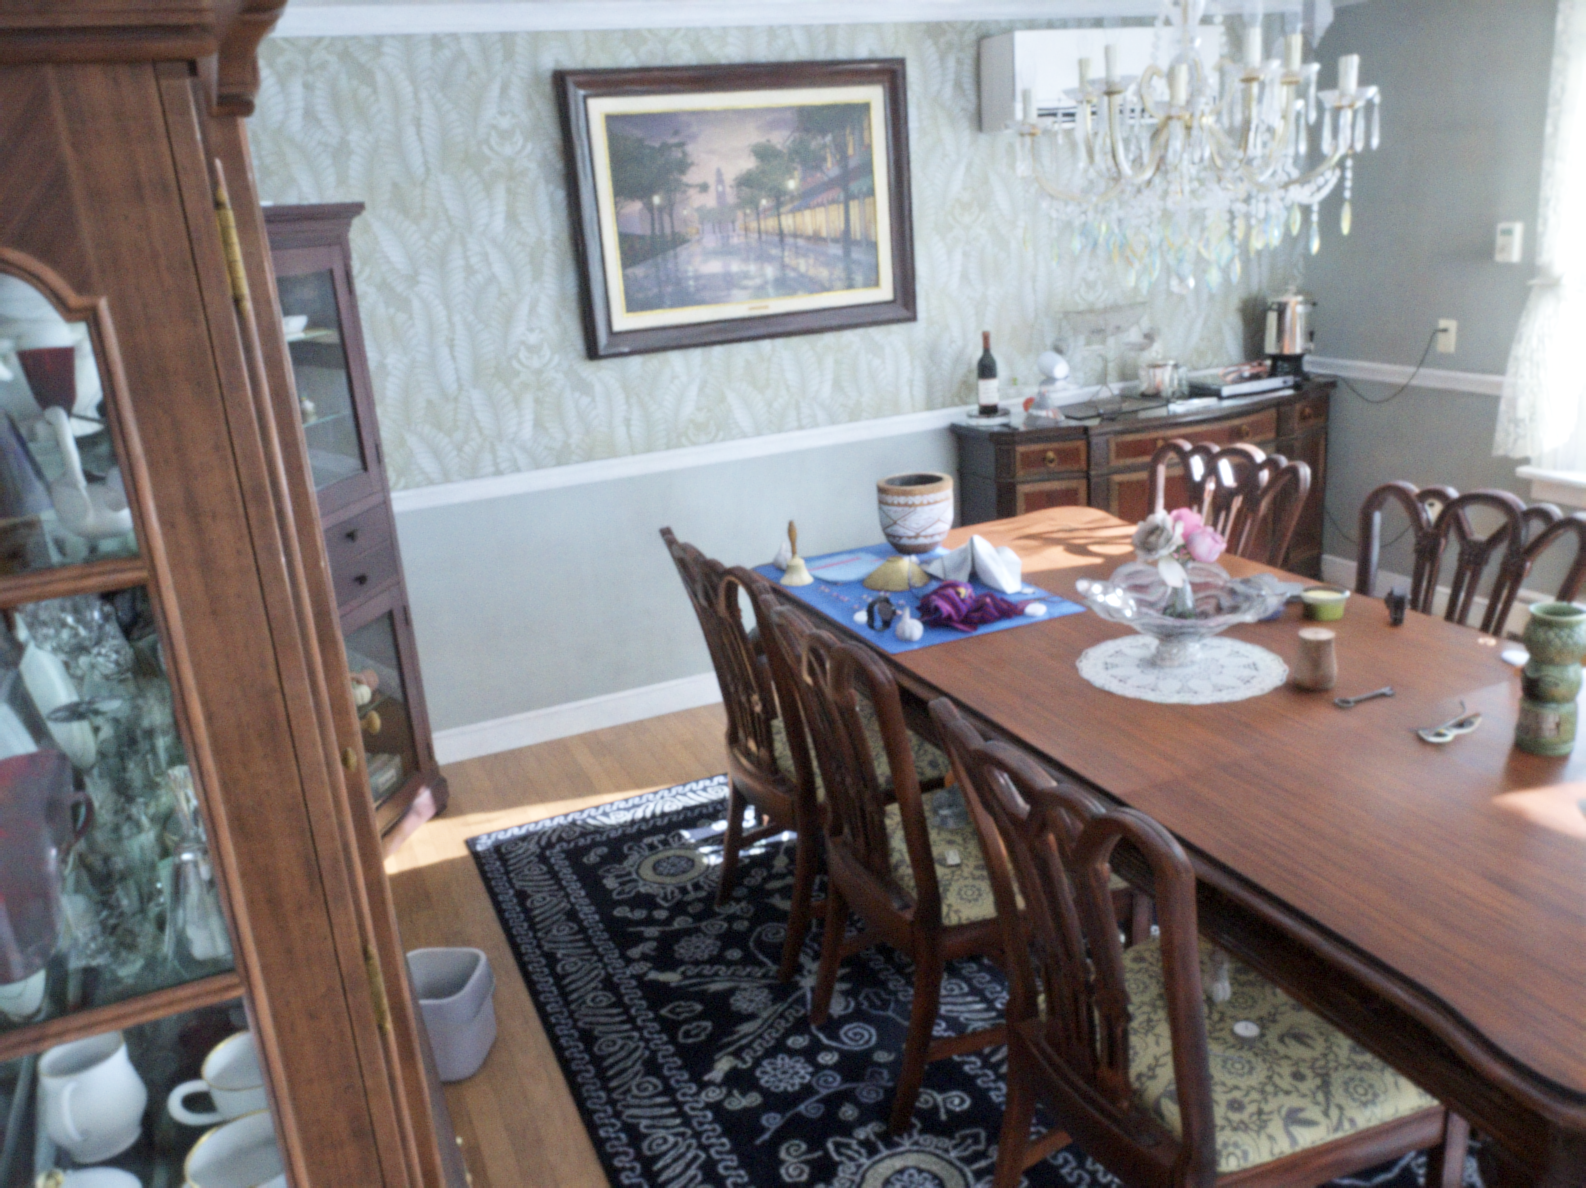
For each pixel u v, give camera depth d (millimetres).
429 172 3816
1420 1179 2232
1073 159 4674
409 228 3832
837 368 4501
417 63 3732
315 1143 874
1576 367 4256
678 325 4201
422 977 2818
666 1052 2720
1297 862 1787
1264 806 1948
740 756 3053
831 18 4172
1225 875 1799
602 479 4254
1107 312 4623
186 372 728
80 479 844
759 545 4548
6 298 1200
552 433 4154
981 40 4399
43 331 1211
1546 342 4182
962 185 4522
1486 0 4294
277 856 816
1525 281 4351
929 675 2571
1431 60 4523
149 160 695
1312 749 2123
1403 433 4927
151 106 690
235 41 1008
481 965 2732
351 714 1197
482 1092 2647
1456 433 4710
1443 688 2322
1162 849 1469
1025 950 2015
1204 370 5134
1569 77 3946
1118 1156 1802
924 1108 2496
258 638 779
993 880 1970
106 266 700
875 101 4295
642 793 3927
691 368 4288
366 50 3671
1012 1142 2098
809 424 4511
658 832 3677
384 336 3878
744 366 4361
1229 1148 1728
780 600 3192
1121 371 4986
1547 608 2042
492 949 3162
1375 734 2160
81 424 1297
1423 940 1589
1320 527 5157
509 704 4320
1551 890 1674
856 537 4696
